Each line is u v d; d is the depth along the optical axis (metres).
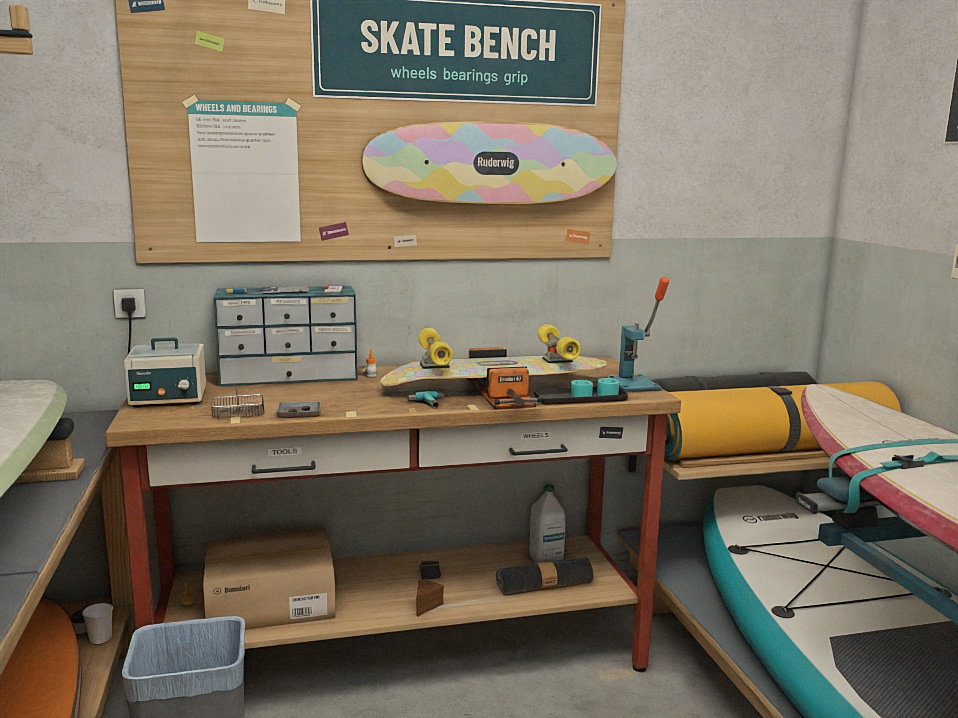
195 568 2.672
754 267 2.882
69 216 2.337
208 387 2.366
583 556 2.780
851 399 2.212
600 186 2.607
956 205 2.391
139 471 2.075
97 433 2.265
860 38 2.753
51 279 2.365
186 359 2.160
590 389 2.295
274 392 2.329
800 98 2.770
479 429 2.236
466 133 2.462
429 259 2.594
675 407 2.327
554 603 2.485
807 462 2.534
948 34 2.395
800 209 2.870
